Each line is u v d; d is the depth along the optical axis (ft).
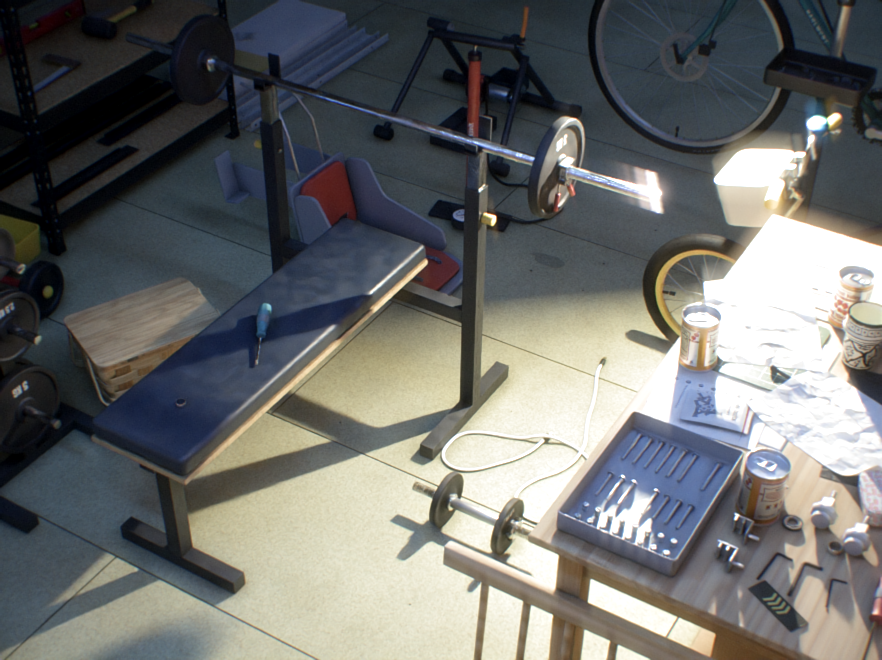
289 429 11.272
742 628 6.534
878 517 7.039
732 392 7.952
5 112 12.473
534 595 7.356
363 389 11.702
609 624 7.153
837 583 6.766
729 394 7.937
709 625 6.893
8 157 13.970
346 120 15.596
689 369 8.103
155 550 10.086
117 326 11.211
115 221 13.814
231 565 10.043
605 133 15.415
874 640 6.477
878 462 7.479
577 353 12.141
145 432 9.056
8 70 13.100
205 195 14.239
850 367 8.135
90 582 9.894
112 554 10.130
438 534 10.321
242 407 9.290
